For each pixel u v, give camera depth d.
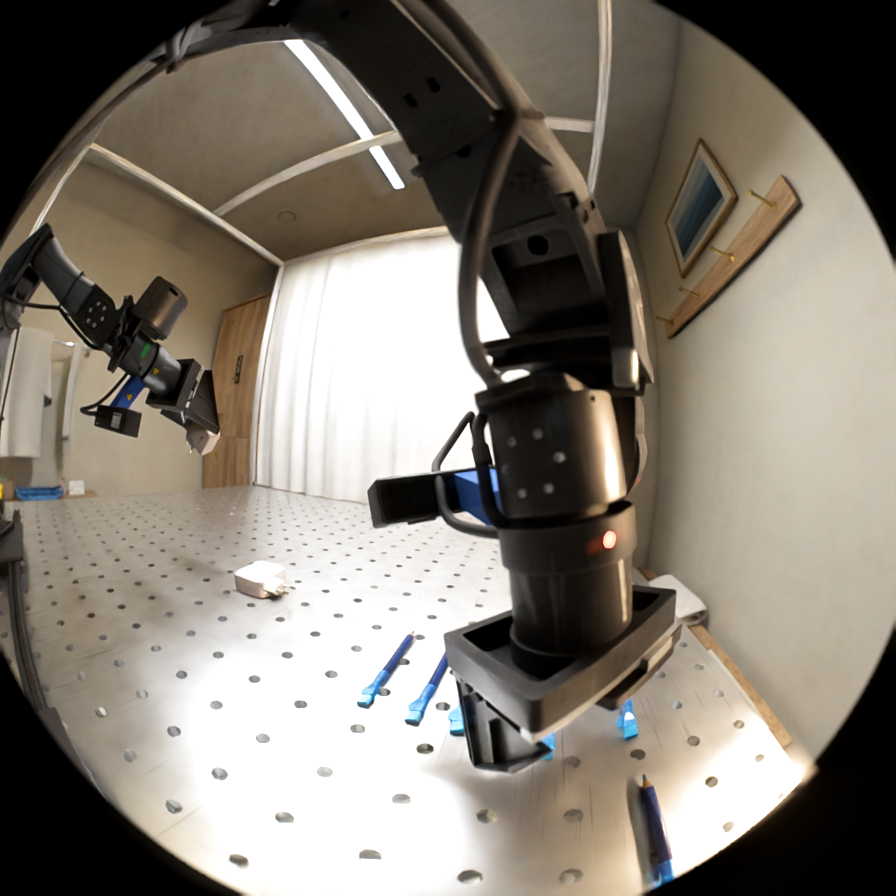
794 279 0.307
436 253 1.045
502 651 0.132
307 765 0.109
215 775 0.070
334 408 1.119
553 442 0.107
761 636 0.380
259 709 0.148
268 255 1.086
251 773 0.085
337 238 1.907
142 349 0.247
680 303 1.053
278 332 1.216
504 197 0.089
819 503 0.293
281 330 1.208
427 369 1.042
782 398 0.455
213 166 0.889
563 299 0.110
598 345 0.108
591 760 0.117
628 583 0.104
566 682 0.079
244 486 1.129
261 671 0.195
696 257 0.796
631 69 0.346
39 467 0.523
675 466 1.203
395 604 0.378
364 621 0.325
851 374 0.180
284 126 0.793
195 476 1.696
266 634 0.254
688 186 0.649
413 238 1.069
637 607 0.132
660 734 0.119
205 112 0.486
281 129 0.807
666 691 0.167
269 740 0.126
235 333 1.620
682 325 1.040
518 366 0.135
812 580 0.260
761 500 0.540
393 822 0.076
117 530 0.361
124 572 0.249
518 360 0.133
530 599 0.110
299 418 1.169
